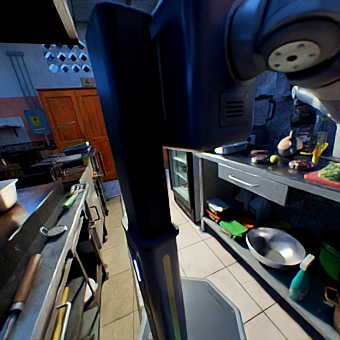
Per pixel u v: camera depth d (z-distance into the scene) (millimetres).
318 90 265
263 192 774
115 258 1403
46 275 380
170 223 375
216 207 1375
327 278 878
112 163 3305
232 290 1048
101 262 1184
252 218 1445
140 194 306
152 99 270
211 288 837
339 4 153
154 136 288
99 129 3020
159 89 295
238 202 1555
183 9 210
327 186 531
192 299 795
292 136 668
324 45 179
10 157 1223
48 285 354
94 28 225
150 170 301
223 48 234
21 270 425
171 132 312
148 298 425
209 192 1669
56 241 498
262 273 945
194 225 1729
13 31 1171
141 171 291
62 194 887
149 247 330
